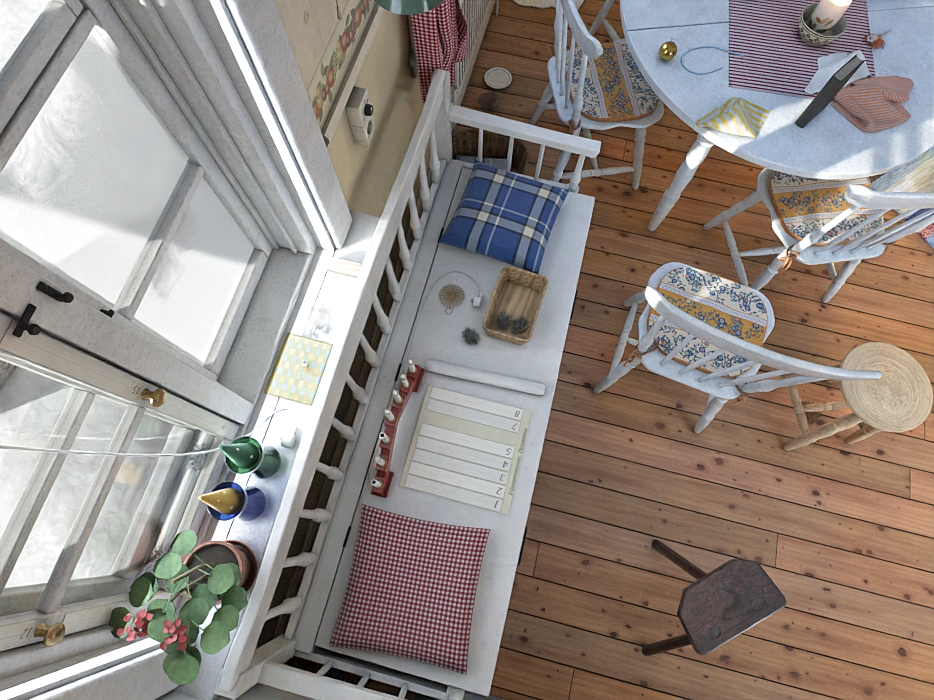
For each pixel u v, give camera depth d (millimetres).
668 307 1377
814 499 2102
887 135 1748
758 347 1324
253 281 1439
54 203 811
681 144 2638
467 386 1764
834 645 1937
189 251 1167
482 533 1553
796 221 1969
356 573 1496
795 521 2075
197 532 1260
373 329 2162
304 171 1189
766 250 2292
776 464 2145
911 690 1890
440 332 1823
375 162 1684
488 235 1827
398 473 1674
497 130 1808
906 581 2006
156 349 932
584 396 2231
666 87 1804
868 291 2390
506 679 1900
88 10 768
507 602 1558
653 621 1962
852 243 1842
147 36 858
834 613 1971
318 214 1350
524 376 1776
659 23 1896
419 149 1581
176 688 1174
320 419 1282
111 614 1001
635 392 2237
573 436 2177
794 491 2111
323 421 1309
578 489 2111
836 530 2065
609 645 1936
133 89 905
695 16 1909
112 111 874
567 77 1981
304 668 1856
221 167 1162
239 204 1281
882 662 1919
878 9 1930
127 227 971
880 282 2405
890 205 1537
